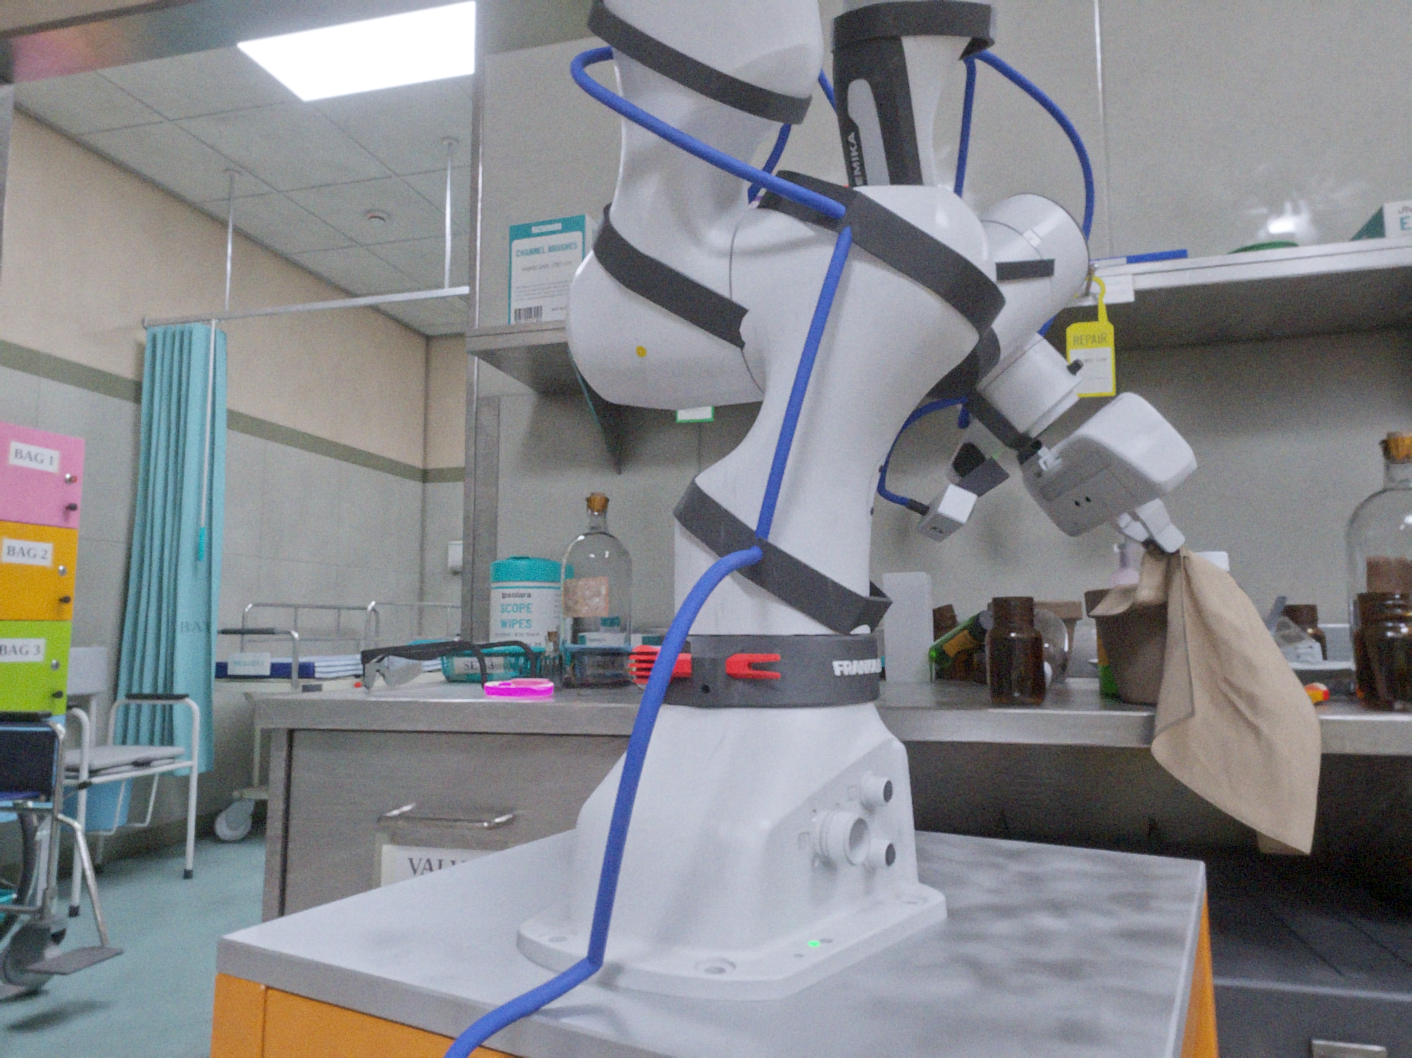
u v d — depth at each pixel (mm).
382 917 472
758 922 389
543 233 1347
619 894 407
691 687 464
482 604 1493
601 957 366
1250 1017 717
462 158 3917
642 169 491
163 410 3913
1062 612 1113
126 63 1958
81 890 3403
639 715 333
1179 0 1325
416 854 915
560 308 1326
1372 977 730
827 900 430
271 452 4774
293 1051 413
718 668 457
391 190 4197
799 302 482
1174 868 561
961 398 745
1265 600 1217
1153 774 1209
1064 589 1279
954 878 538
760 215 511
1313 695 778
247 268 4667
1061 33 1361
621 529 1450
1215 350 1264
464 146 3821
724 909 387
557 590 1368
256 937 443
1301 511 1217
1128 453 666
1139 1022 342
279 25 1834
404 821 882
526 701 871
